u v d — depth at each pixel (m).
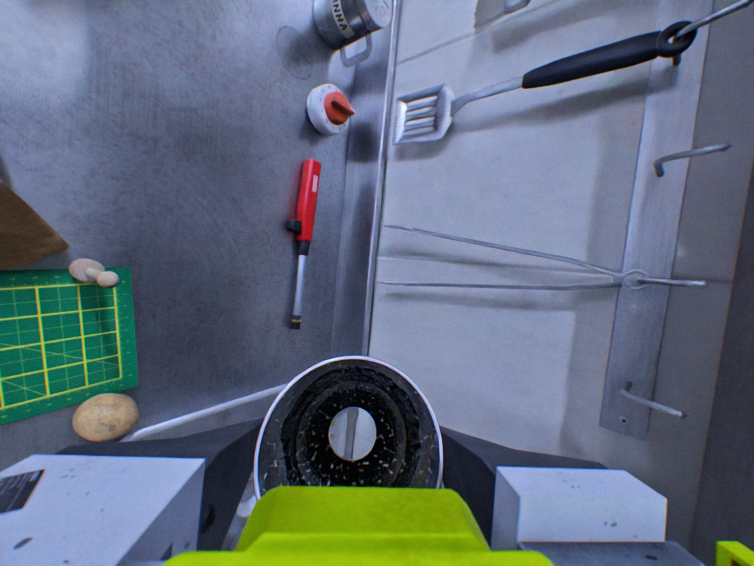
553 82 0.319
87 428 0.259
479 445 0.100
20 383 0.253
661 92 0.296
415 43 0.477
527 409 0.370
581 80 0.340
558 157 0.353
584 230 0.336
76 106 0.262
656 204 0.298
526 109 0.375
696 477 0.281
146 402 0.330
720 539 0.226
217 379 0.390
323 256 0.513
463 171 0.425
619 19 0.319
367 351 0.531
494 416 0.395
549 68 0.317
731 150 0.269
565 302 0.347
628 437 0.311
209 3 0.335
